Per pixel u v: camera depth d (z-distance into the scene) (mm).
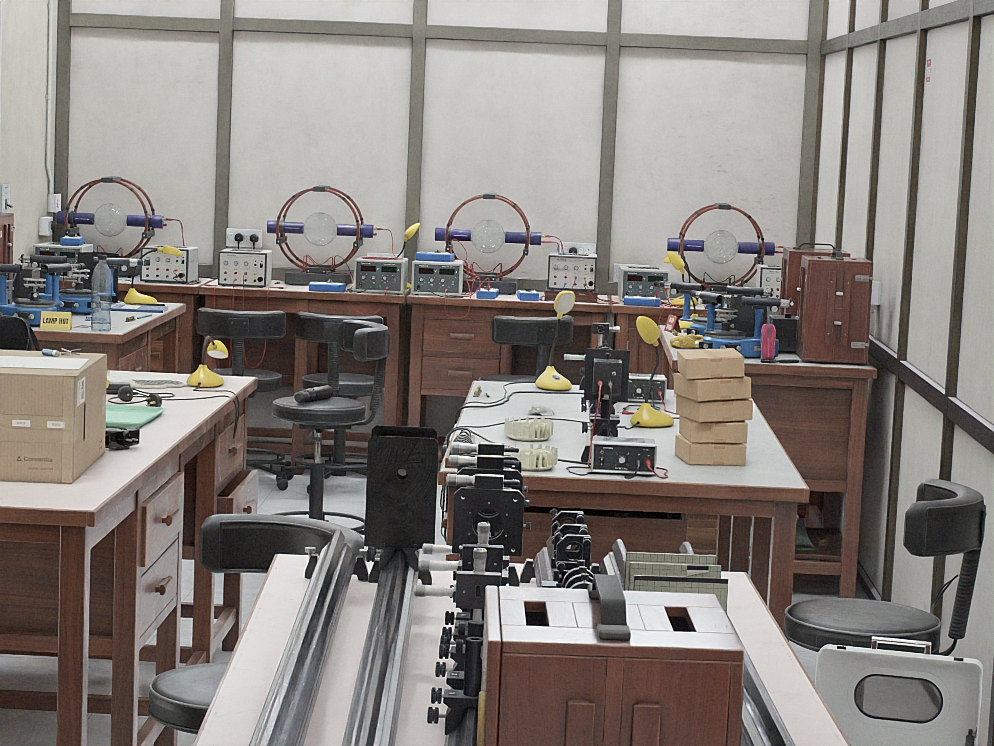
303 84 10819
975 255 6530
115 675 5267
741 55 10728
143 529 5281
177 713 4317
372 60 10794
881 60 8631
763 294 8695
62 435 4904
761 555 5872
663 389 6745
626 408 6615
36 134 10494
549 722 1876
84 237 10945
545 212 10849
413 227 10665
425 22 10738
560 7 10732
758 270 10406
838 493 8712
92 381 5139
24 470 4912
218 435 6401
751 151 10779
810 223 10784
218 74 10804
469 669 2879
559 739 1878
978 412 6370
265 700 3046
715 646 1879
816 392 8084
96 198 10921
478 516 3624
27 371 4943
